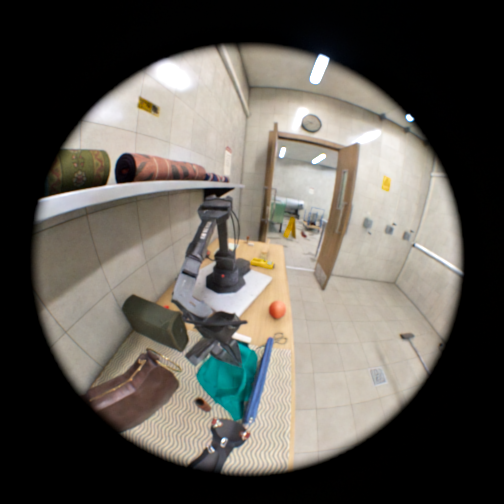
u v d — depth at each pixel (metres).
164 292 0.675
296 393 0.824
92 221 0.259
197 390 0.306
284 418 0.245
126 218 0.385
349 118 1.256
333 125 1.383
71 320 0.198
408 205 1.581
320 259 2.288
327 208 6.816
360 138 1.365
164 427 0.187
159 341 0.388
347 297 1.915
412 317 1.376
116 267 0.371
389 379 0.731
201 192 0.916
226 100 0.826
